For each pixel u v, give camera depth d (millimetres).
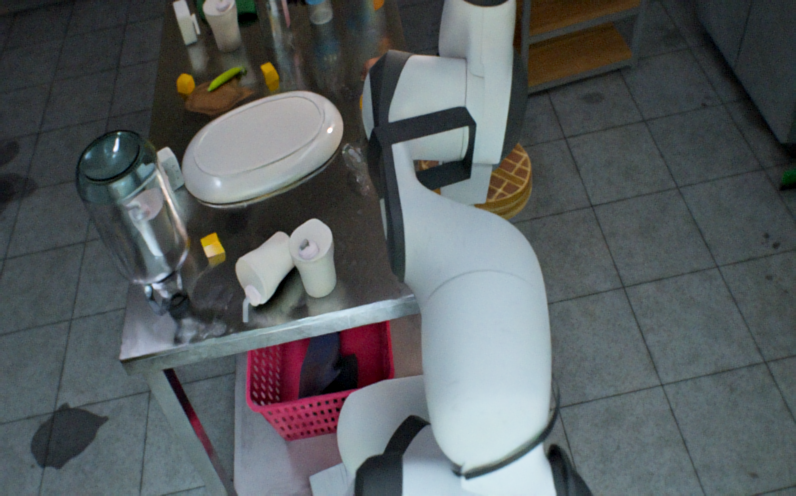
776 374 1923
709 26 2641
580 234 2282
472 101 736
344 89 1535
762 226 2216
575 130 2561
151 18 3329
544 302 579
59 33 3347
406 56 758
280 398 1857
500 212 1022
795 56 2149
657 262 2183
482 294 548
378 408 850
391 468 549
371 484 539
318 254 1146
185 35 1681
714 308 2065
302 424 1731
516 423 509
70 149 2836
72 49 3254
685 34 2803
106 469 1993
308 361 1830
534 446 513
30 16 3468
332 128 1431
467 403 510
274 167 1377
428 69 746
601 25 2791
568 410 1933
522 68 776
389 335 1697
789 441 1812
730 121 2496
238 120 1468
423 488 537
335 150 1421
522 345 529
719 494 1756
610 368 1992
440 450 739
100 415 2098
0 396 2180
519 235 605
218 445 1996
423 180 760
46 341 2284
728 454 1811
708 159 2405
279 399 1848
